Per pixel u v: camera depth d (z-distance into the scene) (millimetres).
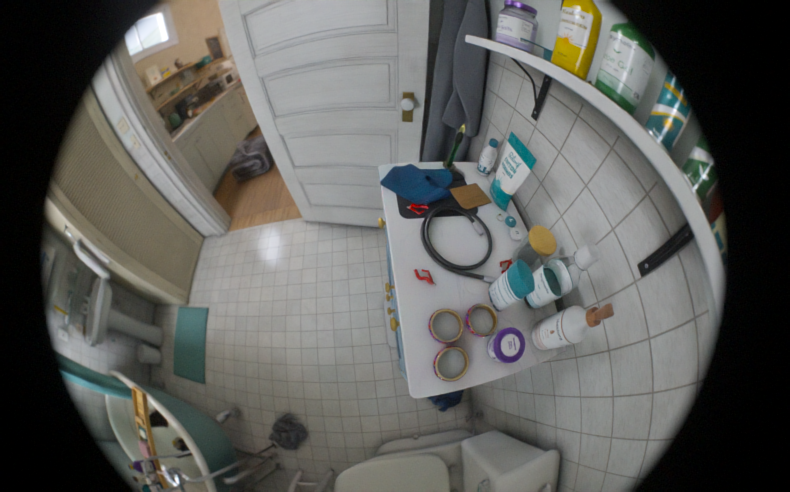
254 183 1905
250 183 1913
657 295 124
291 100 718
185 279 1294
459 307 406
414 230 496
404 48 488
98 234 399
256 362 1107
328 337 1197
